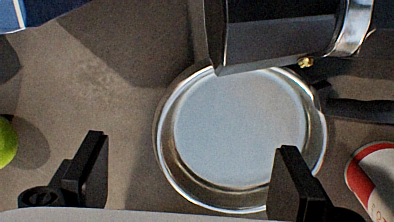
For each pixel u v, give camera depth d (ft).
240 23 0.797
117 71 1.244
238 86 1.167
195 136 1.225
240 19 0.795
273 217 0.510
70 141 1.331
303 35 0.851
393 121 1.088
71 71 1.245
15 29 0.649
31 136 1.325
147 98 1.275
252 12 0.796
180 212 1.428
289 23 0.821
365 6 0.832
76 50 1.221
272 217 0.515
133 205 1.419
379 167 1.204
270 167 1.262
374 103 1.075
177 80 1.105
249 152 1.243
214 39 0.939
